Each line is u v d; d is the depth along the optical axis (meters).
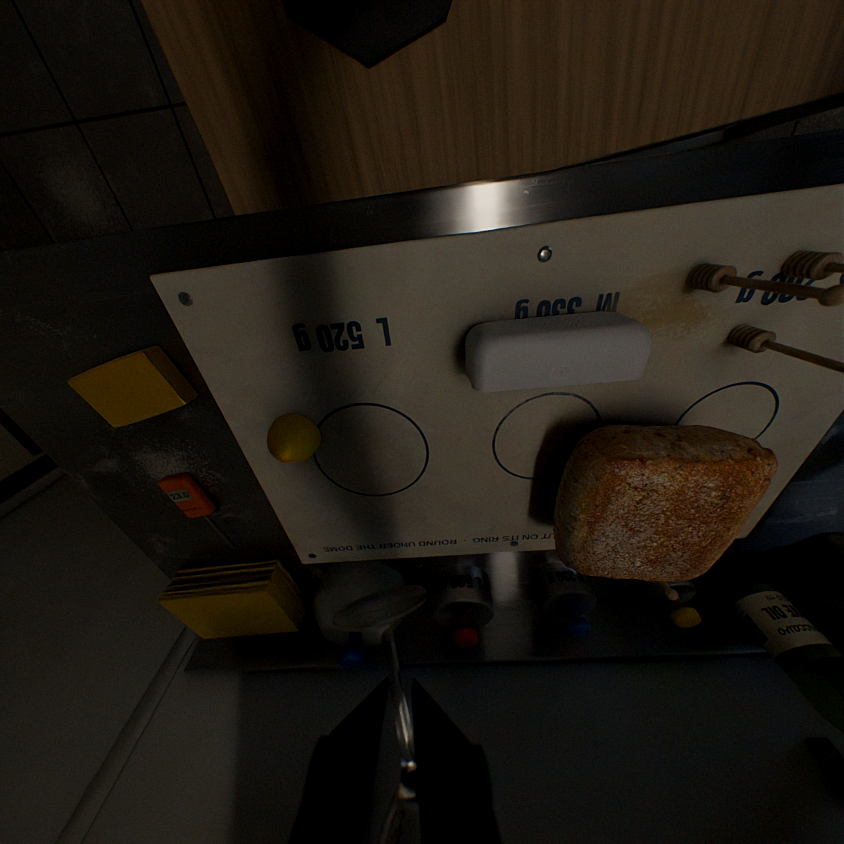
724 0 0.290
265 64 0.315
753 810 0.392
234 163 0.359
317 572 0.551
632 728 0.465
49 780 0.489
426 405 0.345
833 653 0.405
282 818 0.430
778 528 0.472
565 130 0.340
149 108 0.865
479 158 0.354
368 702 0.156
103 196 0.976
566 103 0.329
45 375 0.342
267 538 0.498
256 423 0.360
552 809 0.410
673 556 0.316
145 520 0.477
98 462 0.412
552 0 0.291
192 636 0.649
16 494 1.101
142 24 0.780
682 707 0.478
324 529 0.466
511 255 0.262
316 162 0.358
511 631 0.574
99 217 1.007
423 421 0.356
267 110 0.334
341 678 0.560
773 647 0.441
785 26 0.298
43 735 0.538
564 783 0.428
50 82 0.838
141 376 0.313
